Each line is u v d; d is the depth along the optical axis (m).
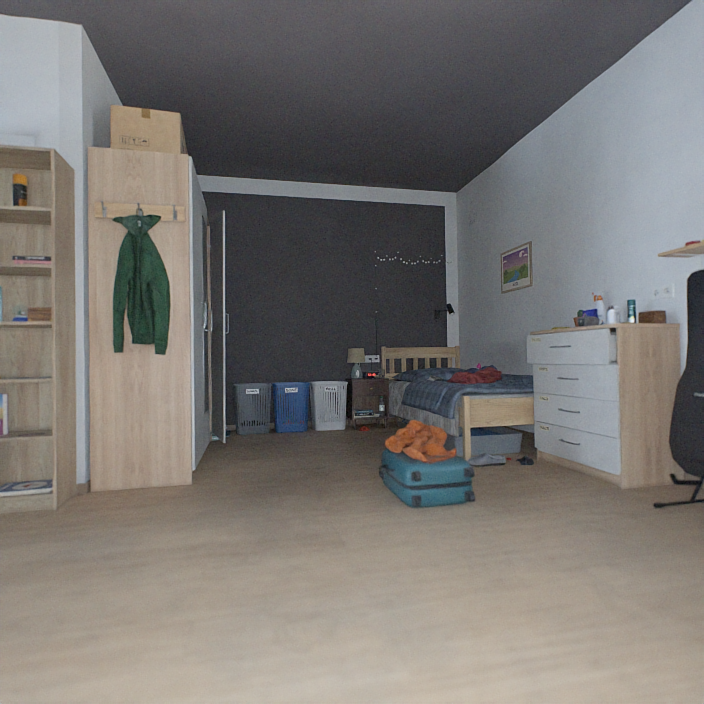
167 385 2.761
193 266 2.846
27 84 2.608
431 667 1.106
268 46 2.894
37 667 1.130
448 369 4.680
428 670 1.096
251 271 4.978
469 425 3.226
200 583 1.543
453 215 5.516
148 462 2.729
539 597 1.417
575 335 2.791
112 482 2.684
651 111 2.835
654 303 2.832
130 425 2.711
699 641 1.188
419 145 4.281
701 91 2.521
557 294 3.725
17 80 2.597
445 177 5.056
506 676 1.071
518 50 2.971
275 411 4.685
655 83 2.804
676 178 2.675
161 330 2.630
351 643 1.204
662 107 2.759
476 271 5.053
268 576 1.584
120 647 1.204
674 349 2.632
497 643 1.194
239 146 4.241
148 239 2.660
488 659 1.132
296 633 1.252
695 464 2.413
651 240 2.847
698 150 2.542
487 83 3.325
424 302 5.413
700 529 1.940
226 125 3.858
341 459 3.402
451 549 1.781
